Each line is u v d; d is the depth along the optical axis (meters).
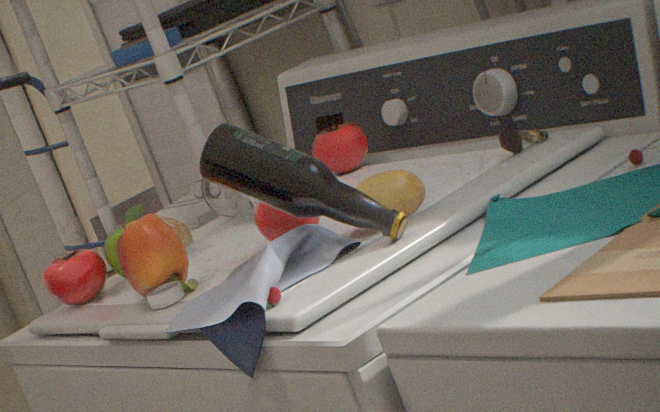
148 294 1.632
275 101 2.491
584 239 1.334
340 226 1.656
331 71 2.035
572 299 1.193
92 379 1.724
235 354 1.447
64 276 1.751
